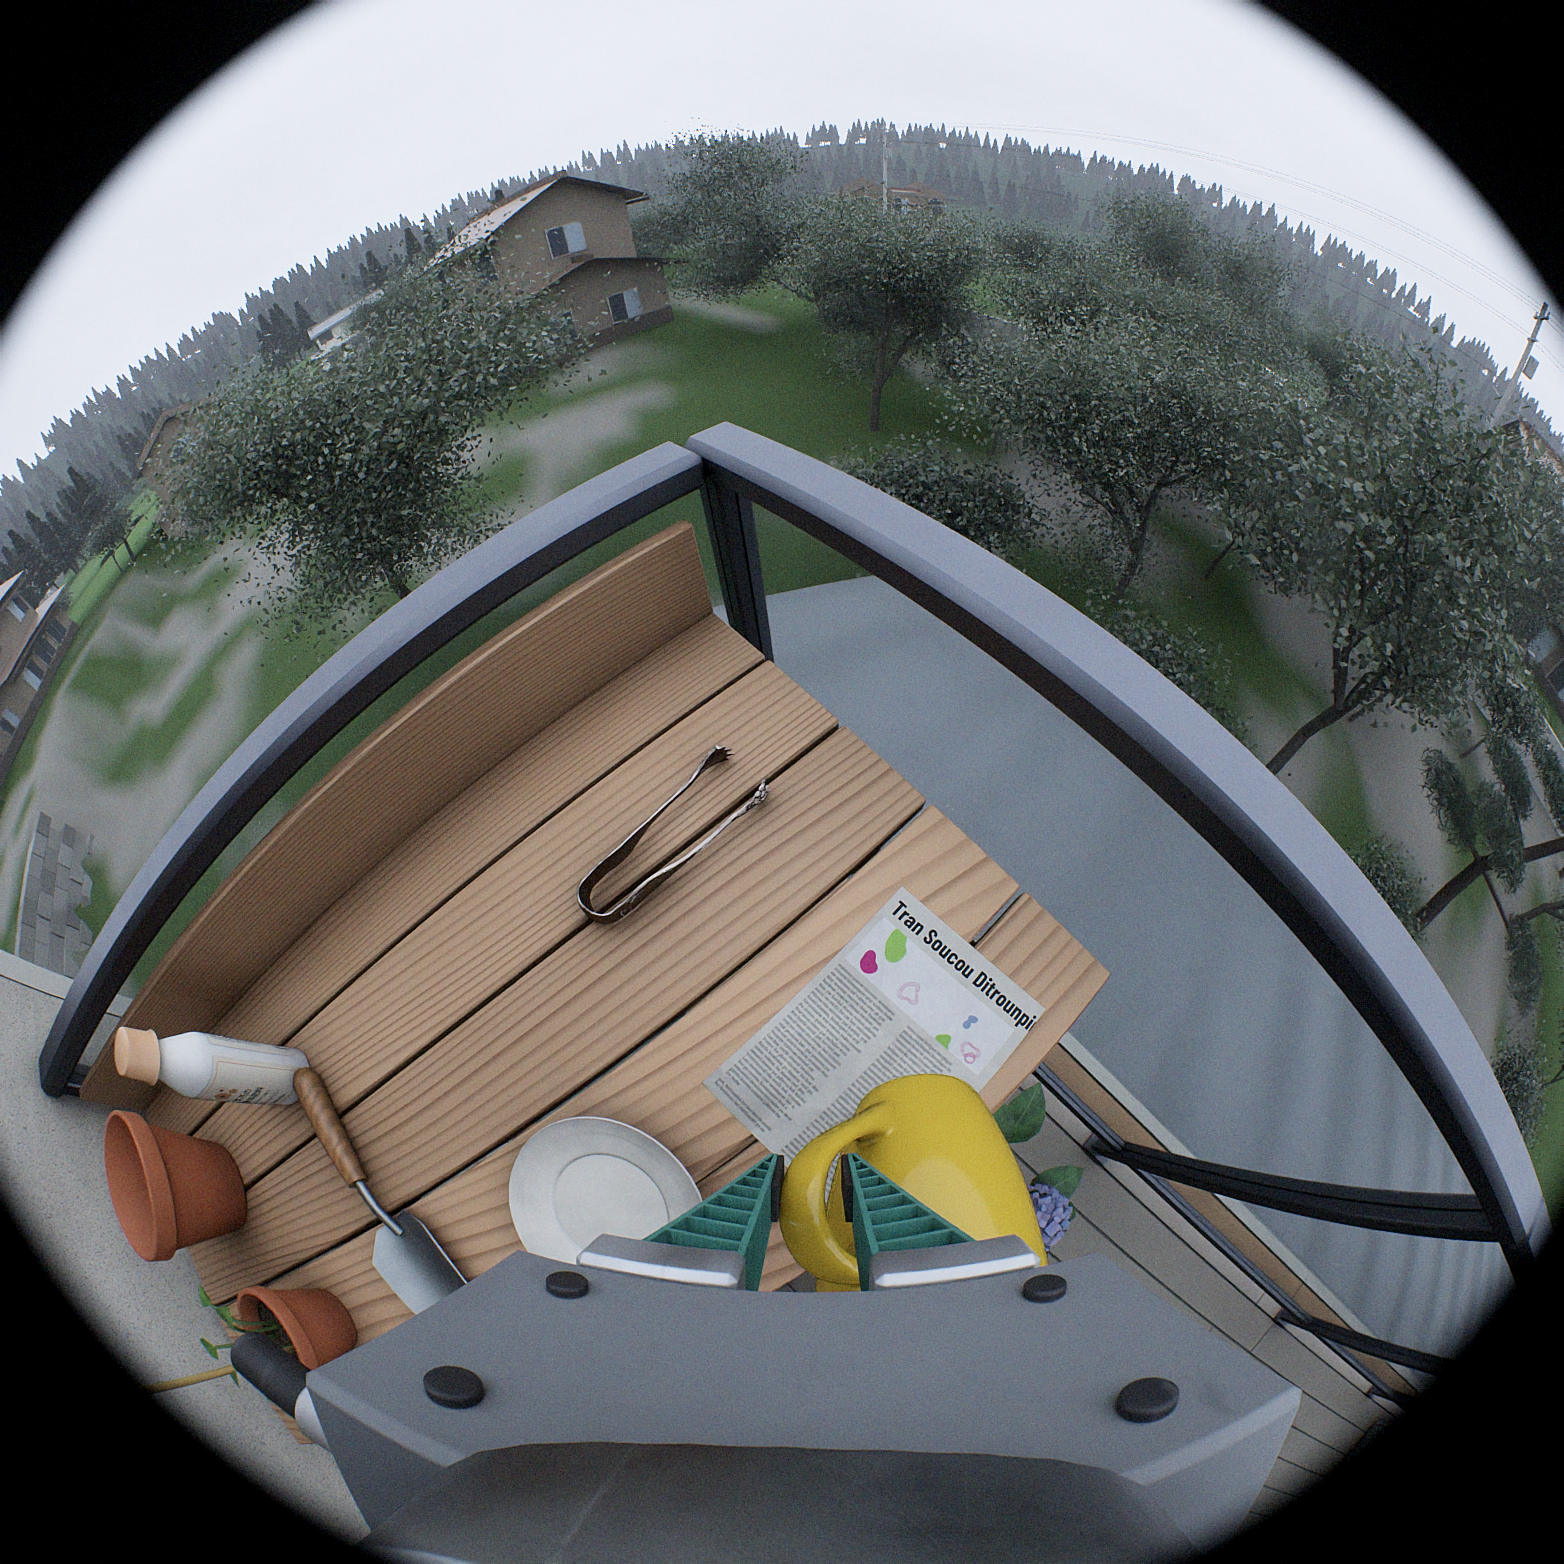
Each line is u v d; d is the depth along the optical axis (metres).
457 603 0.300
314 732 0.268
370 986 0.307
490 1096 0.270
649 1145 0.244
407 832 0.365
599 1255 0.057
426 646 0.301
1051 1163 0.731
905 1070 0.272
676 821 0.363
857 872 0.337
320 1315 0.134
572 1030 0.294
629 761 0.390
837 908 0.325
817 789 0.367
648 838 0.358
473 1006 0.303
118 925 0.182
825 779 0.371
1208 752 0.200
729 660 0.431
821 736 0.391
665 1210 0.231
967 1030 0.280
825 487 0.312
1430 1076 0.100
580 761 0.393
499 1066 0.281
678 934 0.323
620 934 0.325
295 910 0.309
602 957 0.318
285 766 0.261
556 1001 0.304
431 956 0.320
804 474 0.322
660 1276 0.055
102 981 0.162
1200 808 0.199
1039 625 0.242
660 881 0.331
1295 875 0.167
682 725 0.402
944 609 0.273
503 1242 0.217
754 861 0.345
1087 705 0.229
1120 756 0.229
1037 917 0.310
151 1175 0.107
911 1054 0.276
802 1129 0.259
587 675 0.407
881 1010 0.291
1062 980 0.288
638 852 0.353
